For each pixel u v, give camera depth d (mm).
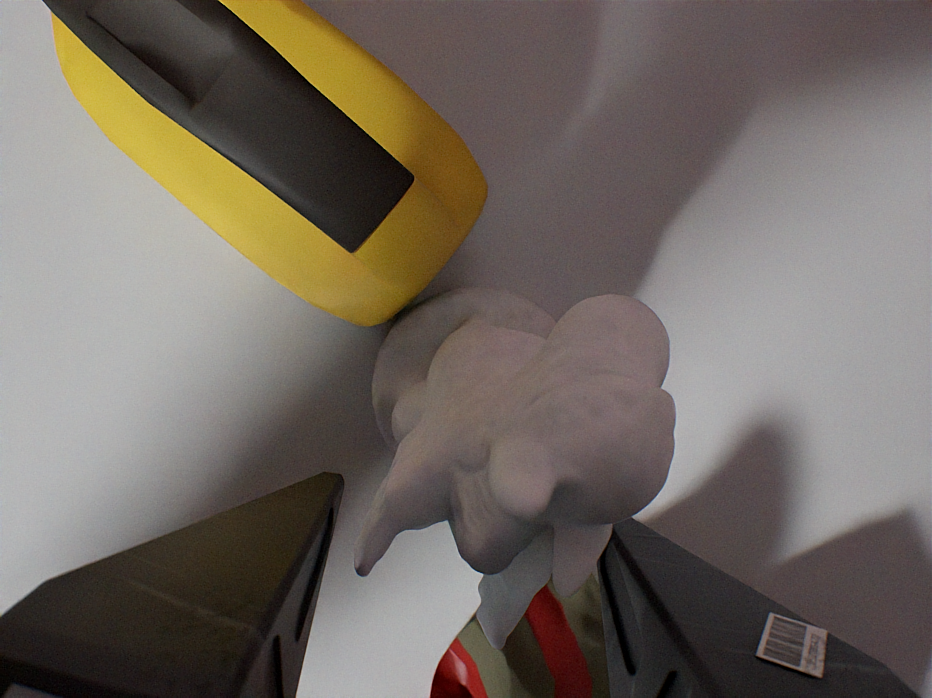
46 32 173
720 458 197
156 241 184
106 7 102
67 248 183
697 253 189
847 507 201
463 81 180
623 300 92
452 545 198
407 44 178
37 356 187
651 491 68
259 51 105
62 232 182
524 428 78
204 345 188
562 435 72
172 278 185
